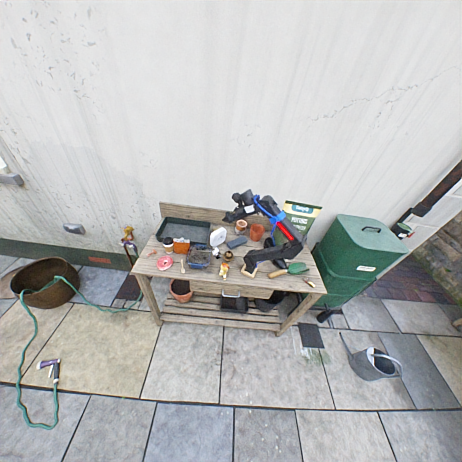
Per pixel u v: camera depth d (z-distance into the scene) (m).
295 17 0.652
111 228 1.450
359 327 1.753
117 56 0.744
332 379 1.388
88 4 0.641
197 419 1.119
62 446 0.942
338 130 0.908
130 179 1.143
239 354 1.437
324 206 1.227
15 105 0.874
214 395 1.223
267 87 0.802
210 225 1.273
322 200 1.196
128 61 0.755
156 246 1.104
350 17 0.644
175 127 0.929
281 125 0.905
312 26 0.666
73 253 1.696
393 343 1.670
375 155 0.983
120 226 1.431
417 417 1.257
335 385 1.360
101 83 0.810
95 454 0.942
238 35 0.693
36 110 0.888
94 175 1.132
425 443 1.148
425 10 0.616
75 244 1.608
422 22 0.638
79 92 0.834
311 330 1.663
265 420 1.159
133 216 1.354
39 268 1.543
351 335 1.680
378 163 1.012
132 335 1.427
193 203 1.252
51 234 1.530
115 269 1.851
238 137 0.952
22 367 1.165
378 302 2.012
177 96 0.838
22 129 0.952
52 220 1.415
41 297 1.323
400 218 1.248
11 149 1.030
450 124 0.860
